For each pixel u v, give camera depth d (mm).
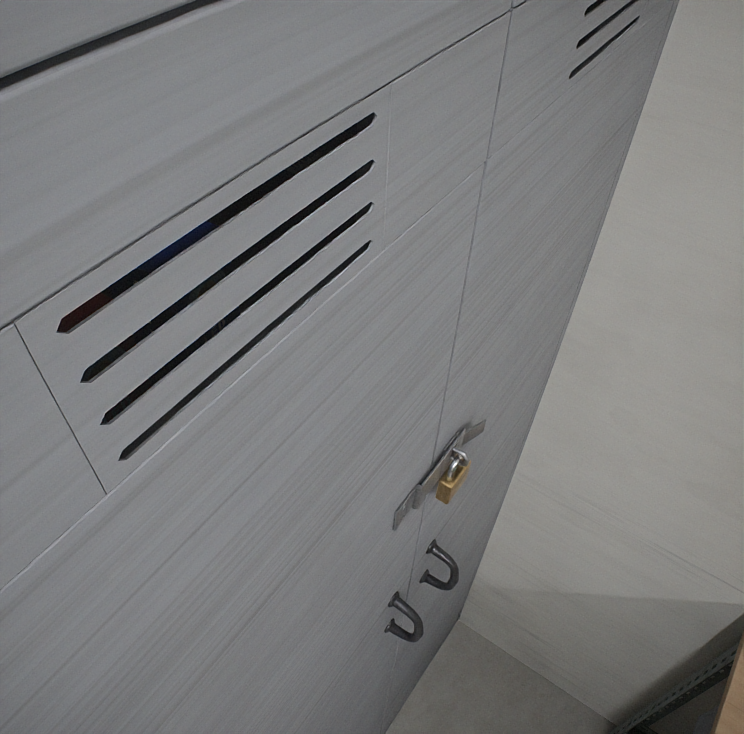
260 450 284
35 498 180
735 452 857
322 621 514
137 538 234
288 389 279
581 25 378
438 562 900
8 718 216
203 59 158
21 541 183
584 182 573
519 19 301
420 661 1397
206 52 158
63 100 133
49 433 173
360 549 507
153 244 174
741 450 849
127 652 267
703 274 733
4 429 160
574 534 1201
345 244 263
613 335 868
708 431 865
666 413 892
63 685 237
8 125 125
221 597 323
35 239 143
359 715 981
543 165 443
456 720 1604
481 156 340
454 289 404
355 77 215
